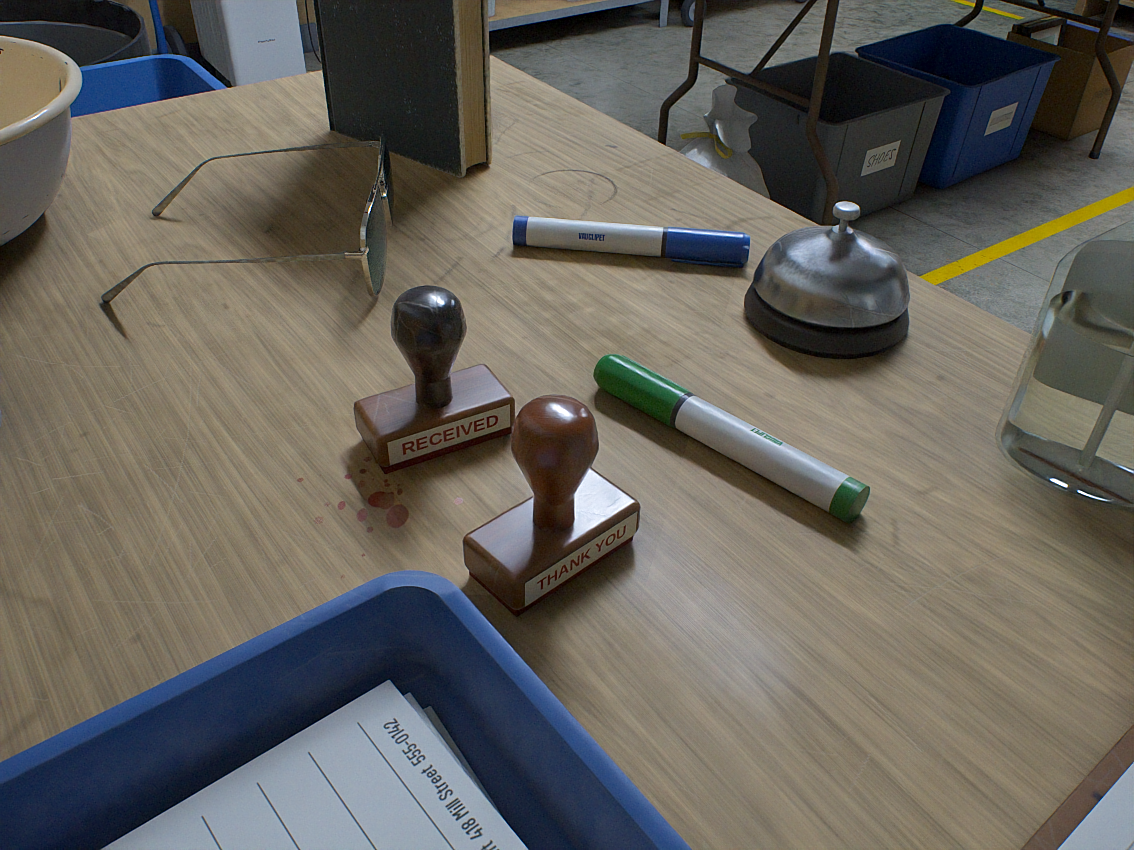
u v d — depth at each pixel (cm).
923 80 261.2
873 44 284.9
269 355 48.2
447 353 39.4
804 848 28.7
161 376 46.6
